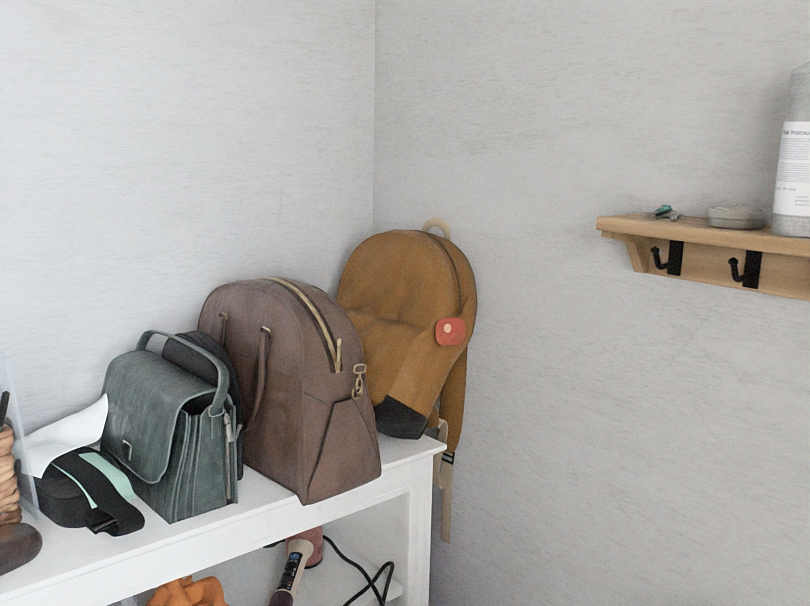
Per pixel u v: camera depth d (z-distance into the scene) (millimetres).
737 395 1077
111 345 1320
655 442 1186
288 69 1445
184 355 1211
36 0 1153
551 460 1348
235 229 1433
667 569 1199
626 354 1205
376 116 1586
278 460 1170
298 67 1458
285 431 1149
